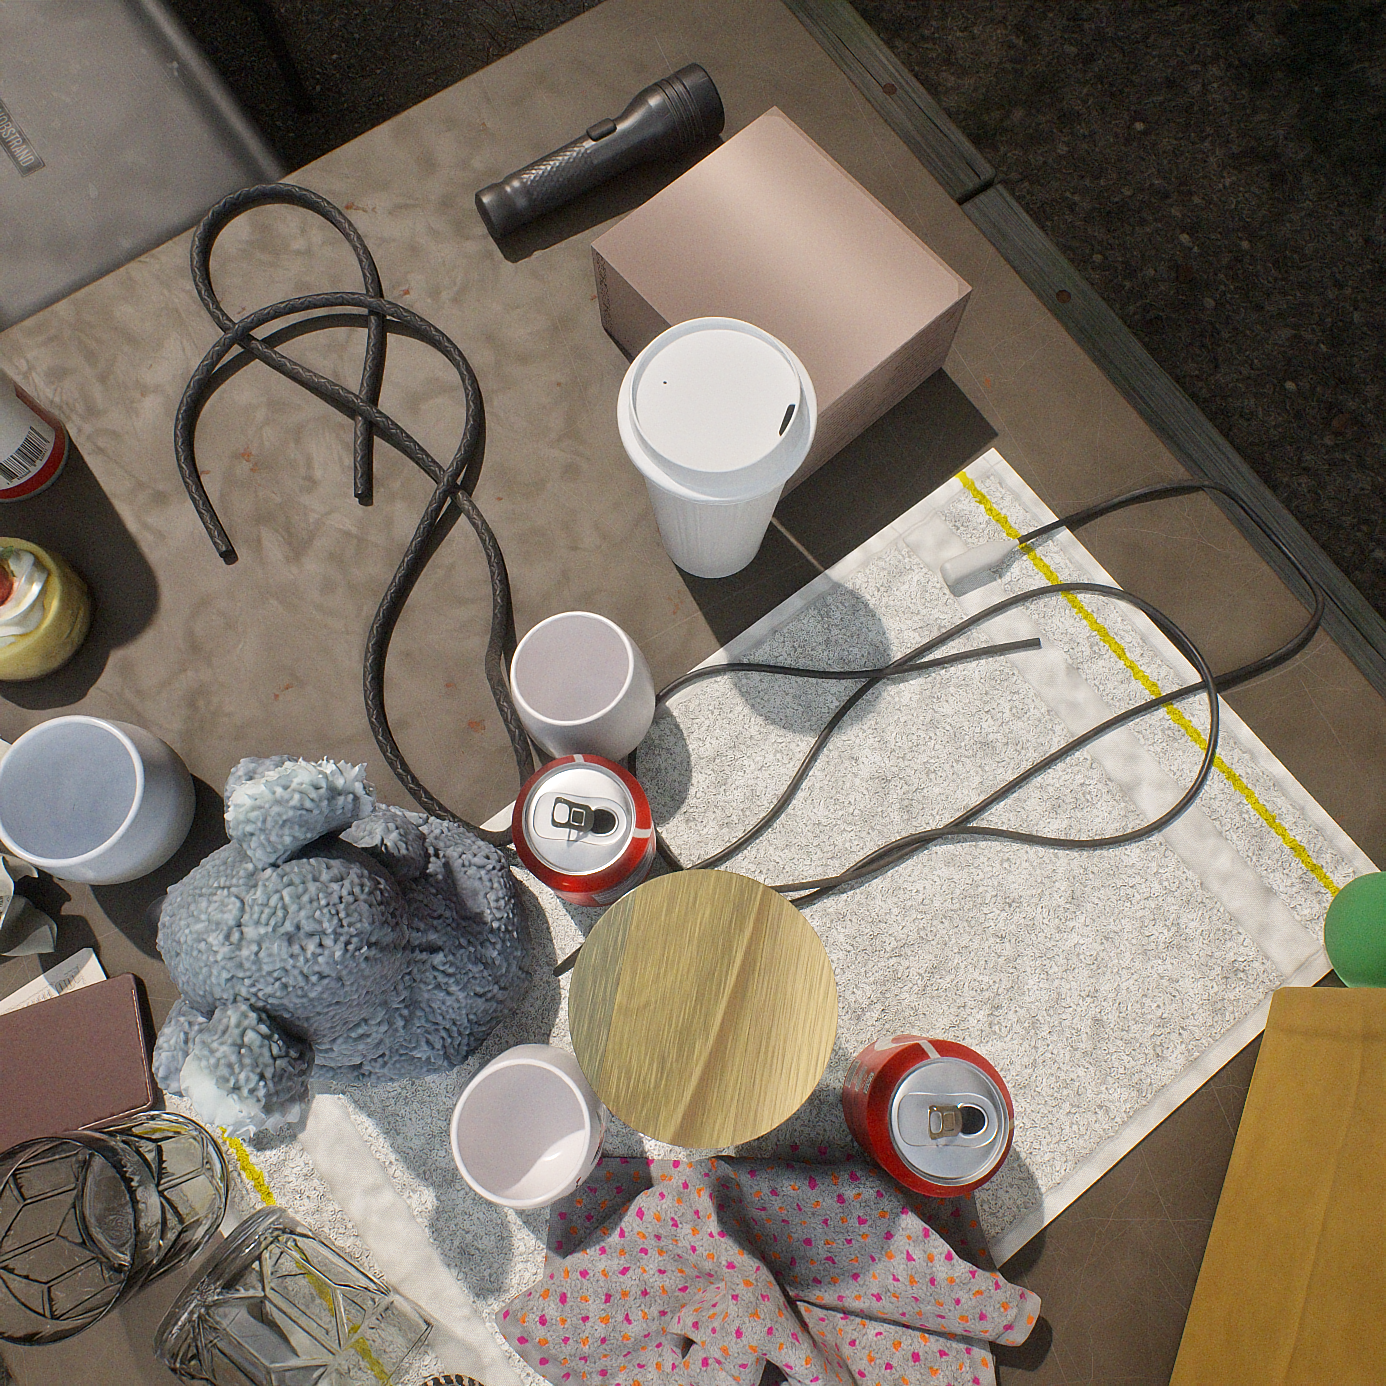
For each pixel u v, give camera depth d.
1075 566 0.684
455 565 0.688
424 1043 0.559
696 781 0.651
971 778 0.652
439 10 1.951
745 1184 0.558
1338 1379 0.472
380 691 0.668
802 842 0.642
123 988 0.619
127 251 1.148
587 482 0.702
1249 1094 0.607
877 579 0.682
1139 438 0.710
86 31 1.215
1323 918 0.632
